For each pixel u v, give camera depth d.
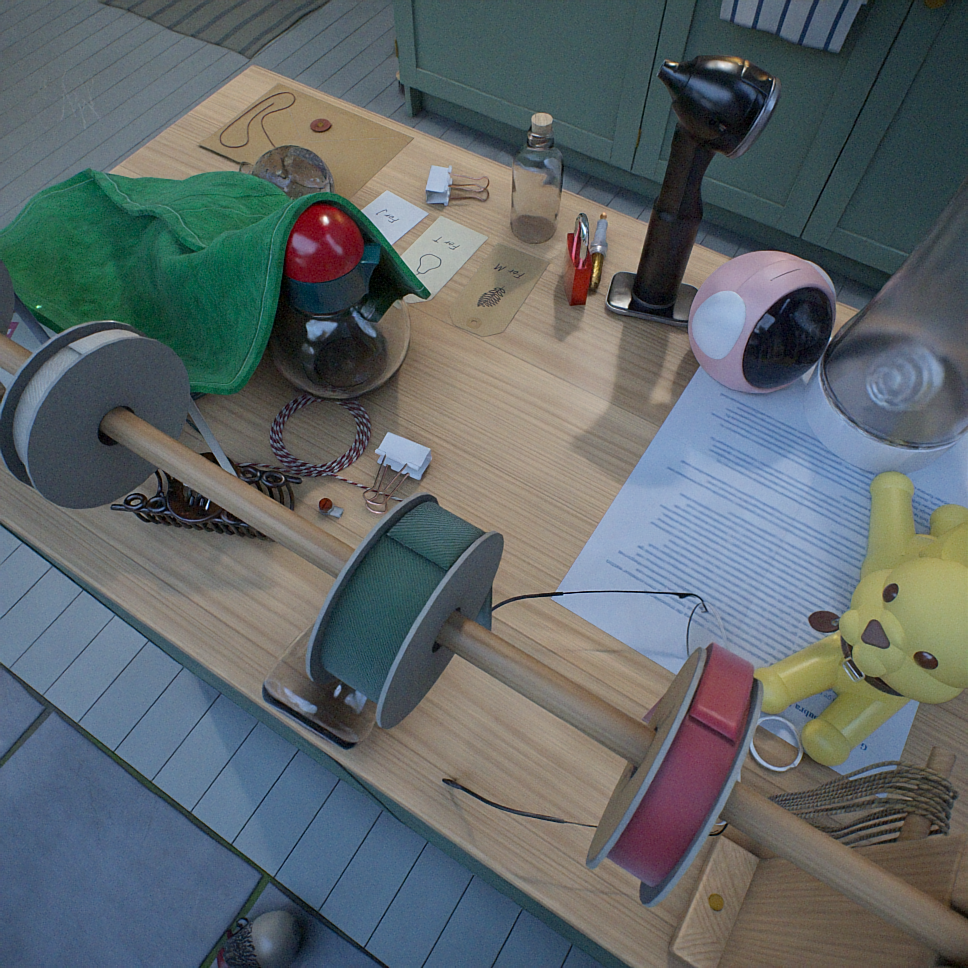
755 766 0.401
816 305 0.463
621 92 1.574
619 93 1.578
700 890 0.361
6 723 1.183
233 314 0.451
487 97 1.766
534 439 0.507
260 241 0.424
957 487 0.489
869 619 0.354
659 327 0.558
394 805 0.631
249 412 0.518
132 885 1.069
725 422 0.514
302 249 0.414
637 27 1.442
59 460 0.260
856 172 1.423
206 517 0.434
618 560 0.462
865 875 0.195
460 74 1.766
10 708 1.195
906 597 0.345
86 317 0.522
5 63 2.104
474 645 0.227
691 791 0.186
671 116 1.553
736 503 0.482
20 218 0.595
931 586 0.340
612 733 0.214
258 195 0.539
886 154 1.374
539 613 0.445
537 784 0.396
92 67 2.092
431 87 1.835
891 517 0.453
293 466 0.496
